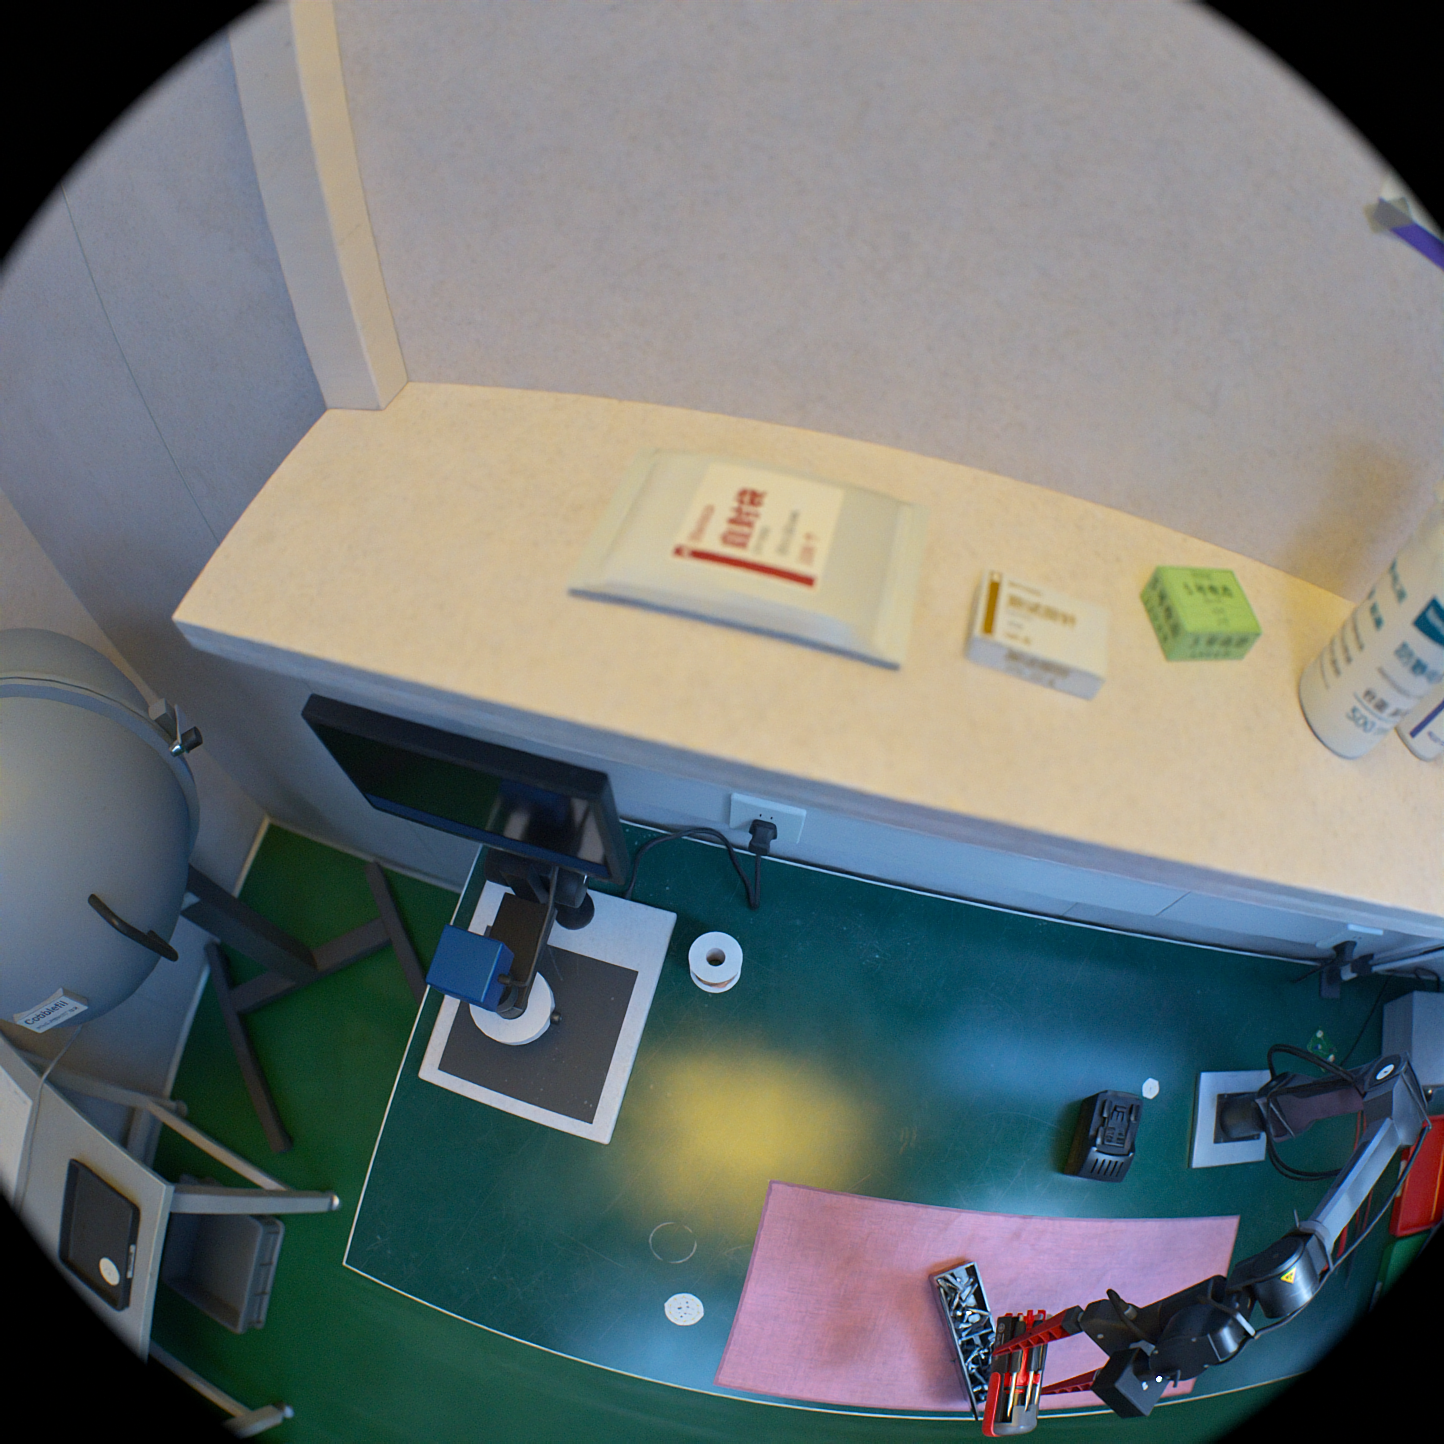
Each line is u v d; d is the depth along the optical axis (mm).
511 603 420
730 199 367
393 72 302
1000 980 996
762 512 424
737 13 261
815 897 1055
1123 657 415
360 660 400
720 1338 745
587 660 402
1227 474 420
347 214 379
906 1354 727
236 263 439
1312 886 343
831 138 320
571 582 416
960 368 428
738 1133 892
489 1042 915
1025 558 449
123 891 654
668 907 1043
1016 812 365
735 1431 1158
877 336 426
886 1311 763
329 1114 1498
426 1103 888
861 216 359
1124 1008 969
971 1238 812
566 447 487
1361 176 209
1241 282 307
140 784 706
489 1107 893
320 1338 1183
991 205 330
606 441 490
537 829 591
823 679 400
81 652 701
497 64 300
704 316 443
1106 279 343
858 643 397
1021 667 397
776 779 383
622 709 388
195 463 668
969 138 298
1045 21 222
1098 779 375
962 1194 846
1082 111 262
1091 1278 766
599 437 493
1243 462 407
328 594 423
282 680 1080
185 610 418
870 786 370
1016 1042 951
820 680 400
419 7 260
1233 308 323
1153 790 372
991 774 375
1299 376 337
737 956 950
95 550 890
